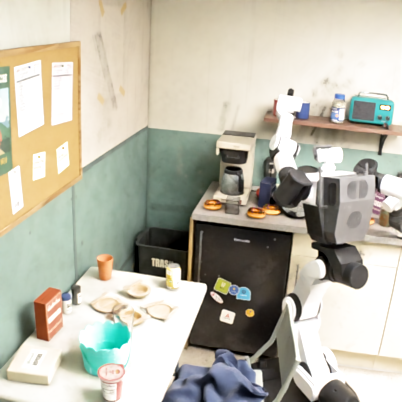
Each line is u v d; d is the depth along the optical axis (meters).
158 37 3.241
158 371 1.854
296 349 1.926
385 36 2.961
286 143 2.427
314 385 2.434
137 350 1.965
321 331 2.997
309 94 3.161
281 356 2.094
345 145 3.212
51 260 2.228
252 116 3.277
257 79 3.198
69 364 1.854
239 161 2.975
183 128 3.394
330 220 2.221
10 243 1.869
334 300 2.919
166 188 3.551
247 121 3.294
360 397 2.838
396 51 2.974
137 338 2.040
